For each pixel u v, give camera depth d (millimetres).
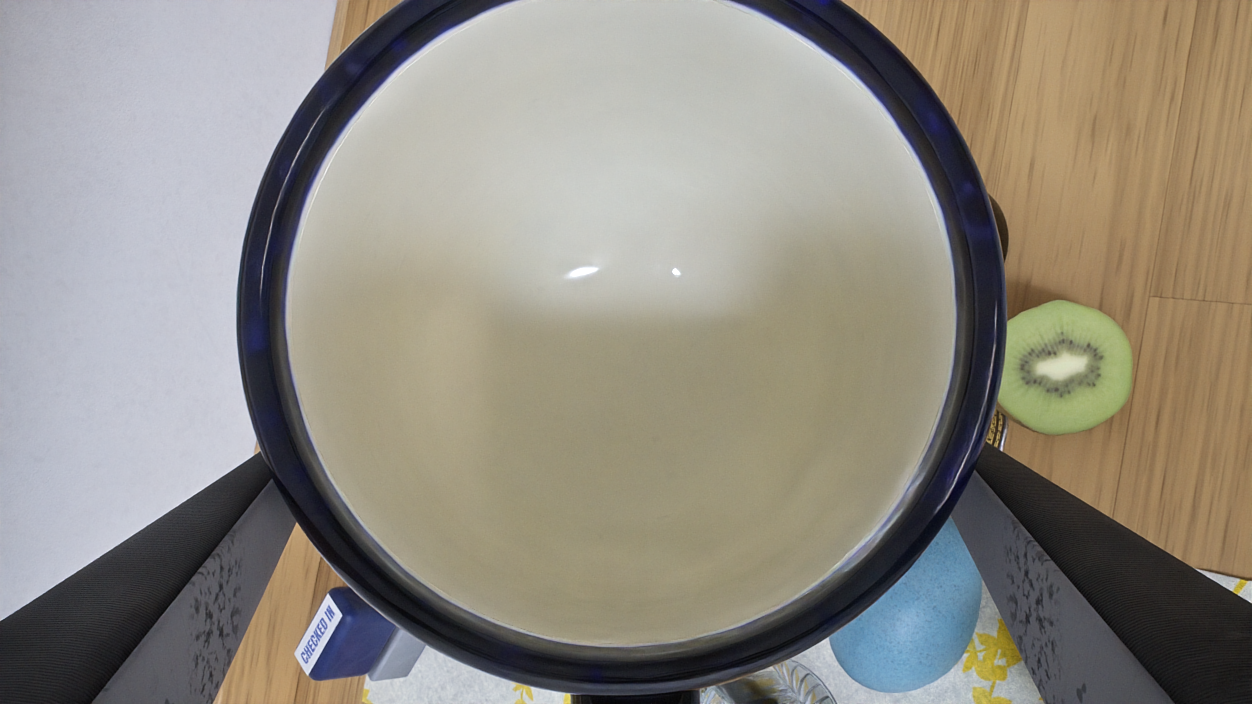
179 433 673
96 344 626
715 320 205
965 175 118
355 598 619
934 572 426
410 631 115
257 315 118
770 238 190
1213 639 88
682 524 193
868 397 158
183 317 665
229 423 698
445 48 127
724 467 199
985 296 117
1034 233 471
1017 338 424
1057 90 472
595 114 168
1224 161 428
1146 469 431
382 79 124
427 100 136
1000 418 459
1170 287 434
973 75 497
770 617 117
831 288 177
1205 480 417
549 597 145
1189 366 426
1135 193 447
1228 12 434
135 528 658
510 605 128
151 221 643
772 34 127
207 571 105
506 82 145
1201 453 419
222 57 664
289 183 120
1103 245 452
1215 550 412
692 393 204
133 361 644
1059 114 470
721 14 128
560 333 205
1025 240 473
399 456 158
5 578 603
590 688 113
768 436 197
